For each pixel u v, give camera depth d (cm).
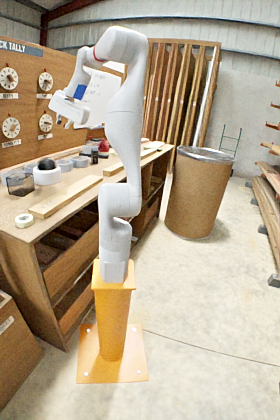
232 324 125.9
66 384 83.3
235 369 96.9
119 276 62.1
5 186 81.7
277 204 242.0
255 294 151.3
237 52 345.3
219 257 191.8
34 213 63.4
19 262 64.1
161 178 214.5
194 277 165.7
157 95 335.5
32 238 53.9
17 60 82.8
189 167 181.3
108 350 88.4
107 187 49.5
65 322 96.3
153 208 220.1
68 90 68.7
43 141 122.9
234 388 86.8
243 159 436.3
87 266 99.5
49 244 106.3
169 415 74.7
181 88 316.1
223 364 100.0
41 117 112.7
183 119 412.6
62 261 81.7
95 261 71.3
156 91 337.7
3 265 71.3
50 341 98.2
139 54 42.2
